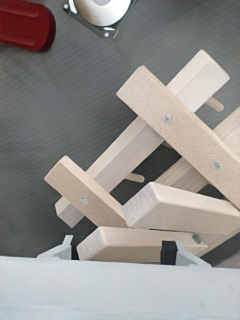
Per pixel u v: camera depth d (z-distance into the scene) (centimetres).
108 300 13.0
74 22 33.5
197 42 31.7
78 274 14.8
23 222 42.5
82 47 34.1
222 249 38.0
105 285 14.0
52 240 42.5
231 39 31.1
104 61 34.1
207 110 33.5
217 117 33.5
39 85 36.3
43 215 41.5
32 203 41.3
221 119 33.6
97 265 15.6
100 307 12.6
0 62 36.4
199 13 31.0
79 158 38.1
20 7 32.2
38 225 42.1
